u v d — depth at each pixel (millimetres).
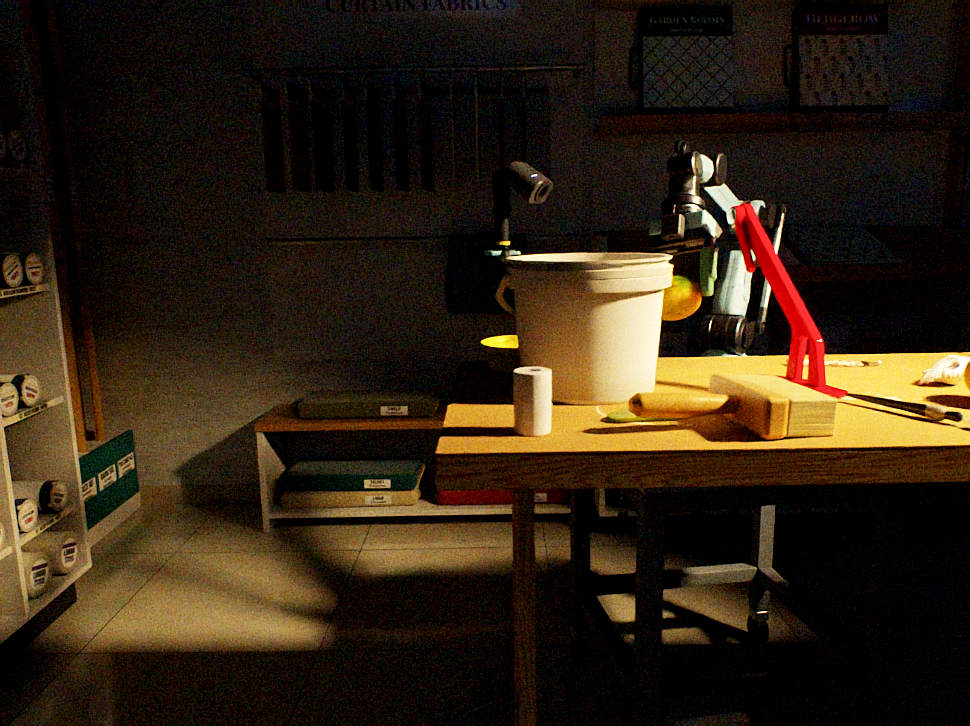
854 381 1177
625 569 2364
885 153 2721
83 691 1790
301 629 2052
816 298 2817
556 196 2749
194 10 2648
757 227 1177
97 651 1957
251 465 2952
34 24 2584
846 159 2725
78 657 1931
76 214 2683
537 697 1743
